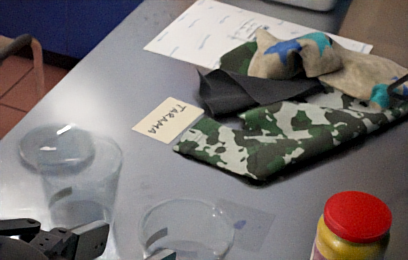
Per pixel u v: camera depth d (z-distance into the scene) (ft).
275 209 3.026
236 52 3.761
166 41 3.961
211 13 4.104
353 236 2.365
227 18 4.077
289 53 3.548
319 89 3.563
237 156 3.231
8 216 2.883
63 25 8.529
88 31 8.449
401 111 3.545
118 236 2.848
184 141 3.291
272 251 2.841
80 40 8.555
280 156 3.189
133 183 3.090
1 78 8.969
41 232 1.401
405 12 4.460
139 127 3.380
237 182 3.140
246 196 3.076
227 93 3.608
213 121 3.431
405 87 3.636
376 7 4.477
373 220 2.411
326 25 4.246
